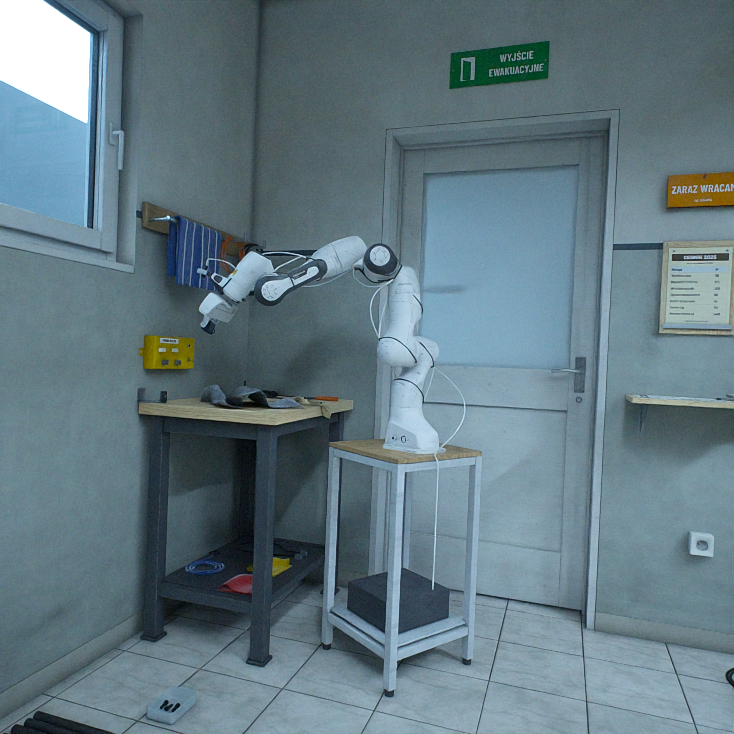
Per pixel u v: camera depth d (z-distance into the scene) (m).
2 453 1.616
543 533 2.576
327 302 2.705
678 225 2.247
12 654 1.674
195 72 2.355
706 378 2.220
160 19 2.145
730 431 2.196
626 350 2.307
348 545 2.678
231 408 2.026
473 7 2.489
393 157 2.632
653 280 2.276
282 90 2.772
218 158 2.534
